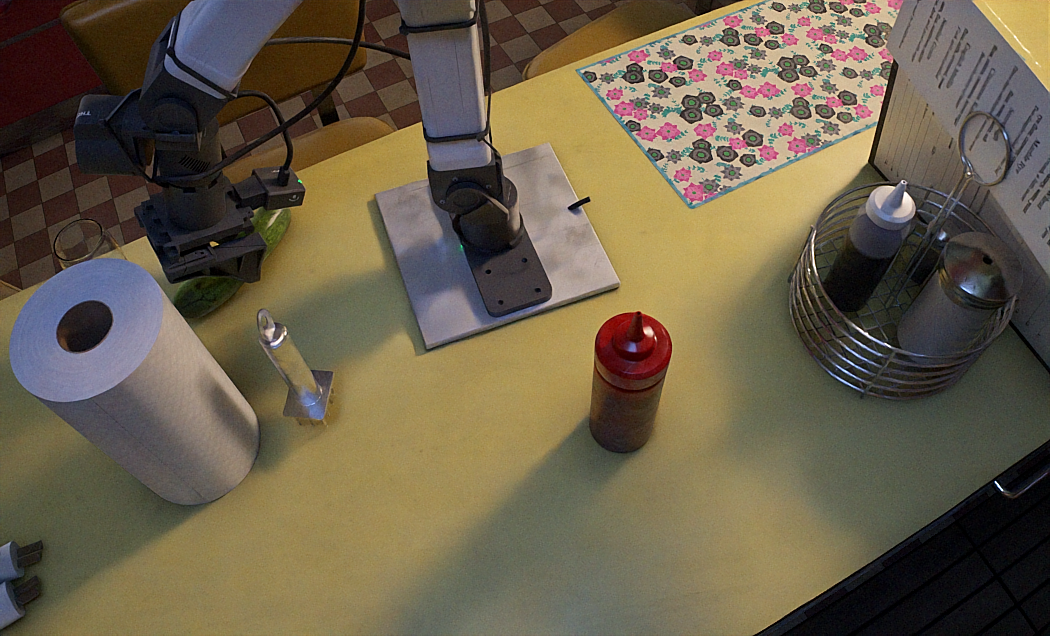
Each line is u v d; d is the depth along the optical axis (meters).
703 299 0.843
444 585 0.701
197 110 0.636
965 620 1.533
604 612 0.685
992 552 1.601
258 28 0.588
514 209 0.820
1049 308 0.734
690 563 0.704
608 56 1.035
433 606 0.692
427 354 0.820
